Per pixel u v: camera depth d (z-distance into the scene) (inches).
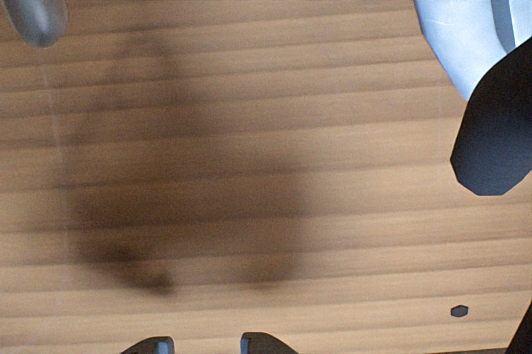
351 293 8.35
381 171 7.25
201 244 7.84
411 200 7.49
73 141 6.98
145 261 8.00
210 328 8.71
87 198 7.43
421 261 8.05
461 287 8.32
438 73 6.56
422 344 8.95
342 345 8.94
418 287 8.31
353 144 7.04
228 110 6.78
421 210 7.58
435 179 7.32
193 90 6.64
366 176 7.29
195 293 8.32
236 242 7.83
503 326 8.76
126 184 7.32
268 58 6.45
